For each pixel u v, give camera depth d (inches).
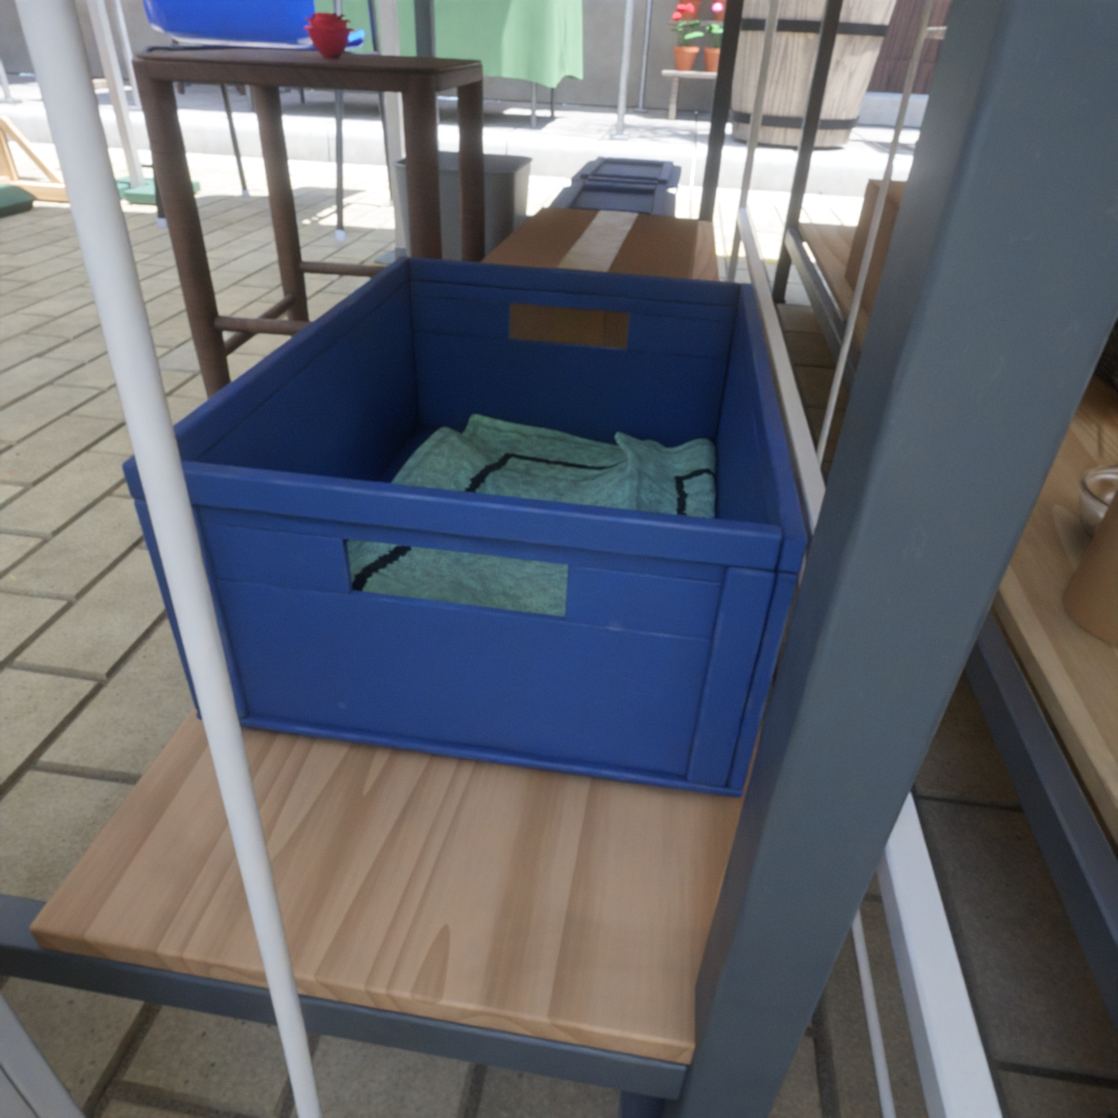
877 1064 17.97
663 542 12.93
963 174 5.19
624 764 16.24
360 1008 13.34
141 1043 18.15
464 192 43.13
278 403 18.48
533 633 14.68
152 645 29.28
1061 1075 18.34
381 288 24.24
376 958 13.42
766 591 13.16
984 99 4.96
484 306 26.82
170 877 14.53
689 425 28.06
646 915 14.26
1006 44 4.78
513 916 14.15
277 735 17.50
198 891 14.32
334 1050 17.99
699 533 12.74
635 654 14.58
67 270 70.76
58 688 27.23
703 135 142.53
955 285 5.54
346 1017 13.48
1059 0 4.62
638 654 14.57
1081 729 17.78
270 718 17.06
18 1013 18.40
